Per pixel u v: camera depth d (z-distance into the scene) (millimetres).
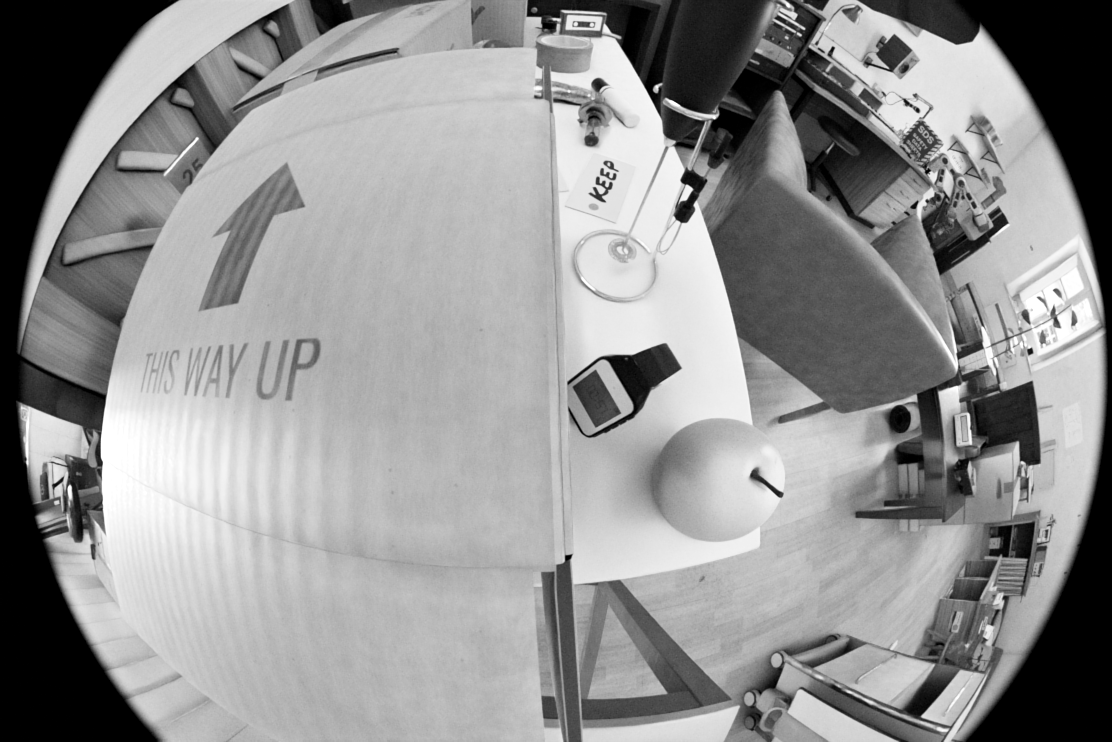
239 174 69
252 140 76
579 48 333
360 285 60
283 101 87
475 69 94
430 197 69
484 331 60
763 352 758
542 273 65
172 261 56
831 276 449
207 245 59
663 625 797
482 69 94
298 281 59
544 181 74
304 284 59
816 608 827
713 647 775
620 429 221
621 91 369
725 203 561
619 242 243
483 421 55
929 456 636
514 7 317
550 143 82
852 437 1063
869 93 903
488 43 297
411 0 257
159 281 53
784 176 381
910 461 1003
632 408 158
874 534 938
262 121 81
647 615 425
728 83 90
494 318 61
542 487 53
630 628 409
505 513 51
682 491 155
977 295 1234
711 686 214
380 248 63
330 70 156
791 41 608
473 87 88
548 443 56
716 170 1437
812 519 940
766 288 577
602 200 280
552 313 64
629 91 372
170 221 60
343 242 63
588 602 806
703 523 146
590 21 413
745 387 242
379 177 70
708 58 79
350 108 81
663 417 227
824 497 970
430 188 70
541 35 374
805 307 546
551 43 362
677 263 269
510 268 65
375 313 59
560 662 53
